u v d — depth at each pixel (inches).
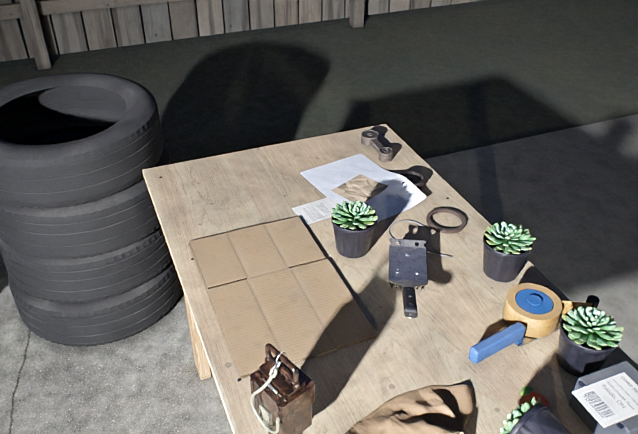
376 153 72.88
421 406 44.07
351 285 54.61
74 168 73.71
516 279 55.47
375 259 57.47
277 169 69.82
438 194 66.16
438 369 47.20
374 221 57.15
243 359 47.40
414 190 65.36
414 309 47.54
